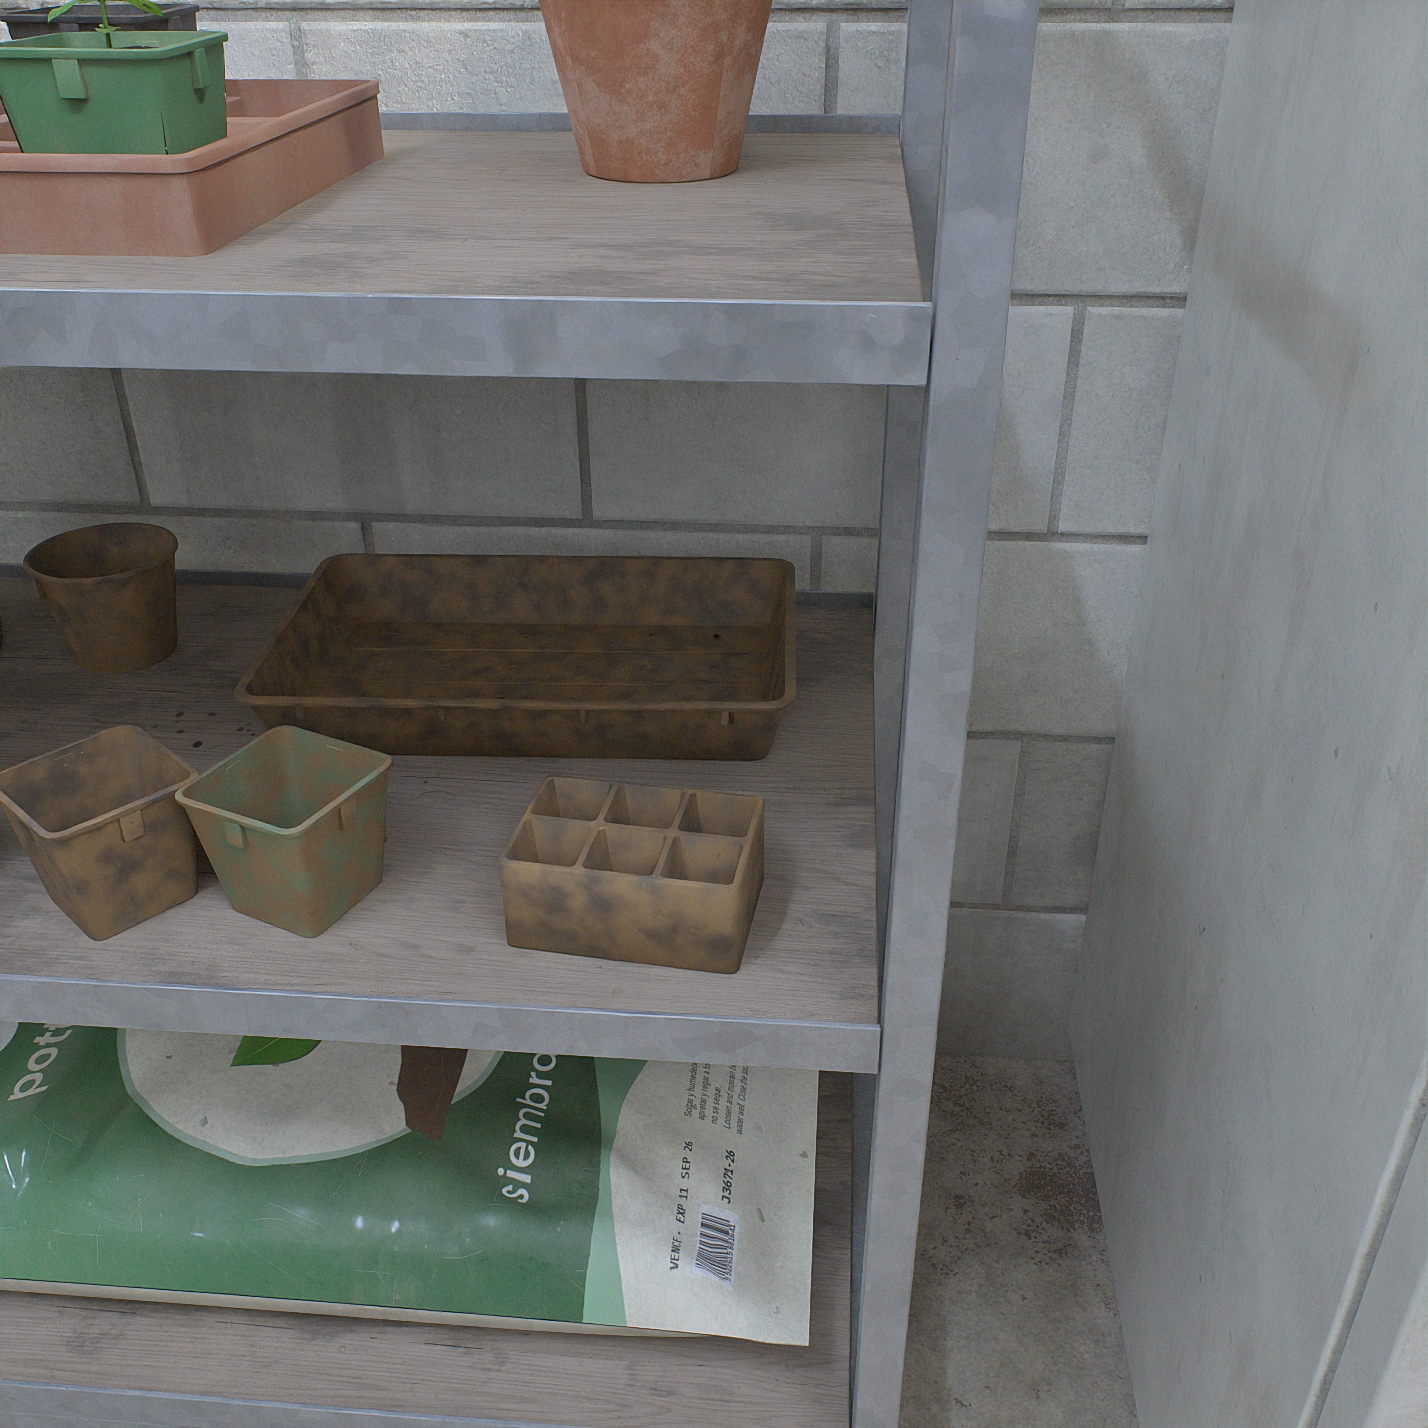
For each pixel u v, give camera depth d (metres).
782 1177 1.036
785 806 0.913
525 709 0.931
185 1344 0.988
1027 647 1.239
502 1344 0.987
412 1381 0.963
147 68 0.628
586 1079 1.038
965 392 0.547
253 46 1.044
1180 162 1.028
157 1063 1.053
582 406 1.168
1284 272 0.809
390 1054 1.059
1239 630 0.869
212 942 0.798
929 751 0.631
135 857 0.788
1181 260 1.063
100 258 0.657
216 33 0.684
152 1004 0.755
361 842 0.808
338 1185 0.965
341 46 1.038
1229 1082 0.852
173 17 0.830
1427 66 0.618
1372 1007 0.637
